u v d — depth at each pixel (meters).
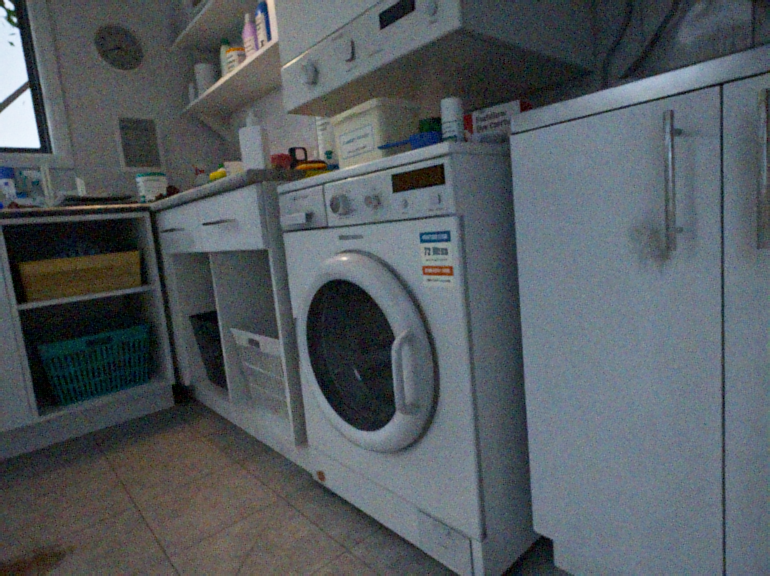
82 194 2.062
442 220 0.798
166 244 1.870
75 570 1.048
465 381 0.814
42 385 2.092
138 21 2.460
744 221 0.559
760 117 0.502
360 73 0.974
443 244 0.803
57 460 1.620
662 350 0.651
